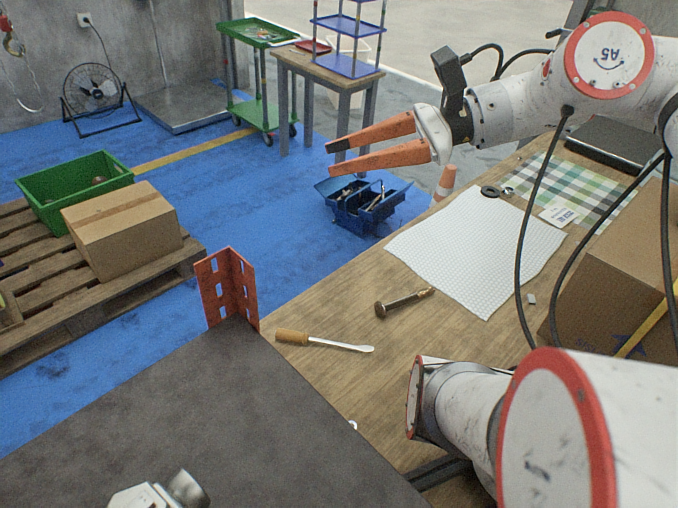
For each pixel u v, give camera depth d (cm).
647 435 15.6
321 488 36.6
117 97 351.9
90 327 186.2
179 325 193.3
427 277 105.0
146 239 192.7
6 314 164.9
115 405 41.0
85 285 190.9
